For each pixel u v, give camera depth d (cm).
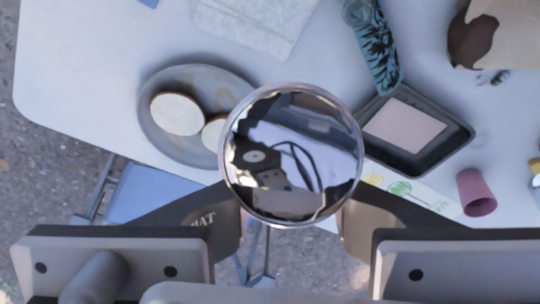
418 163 77.7
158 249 7.9
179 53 63.3
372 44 53.7
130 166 116.9
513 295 7.8
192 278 8.1
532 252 7.5
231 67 64.7
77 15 59.2
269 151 12.2
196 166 79.7
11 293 243.5
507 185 82.5
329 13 57.5
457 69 58.2
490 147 75.0
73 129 76.4
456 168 79.5
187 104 66.7
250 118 12.2
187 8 57.8
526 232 8.1
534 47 51.8
